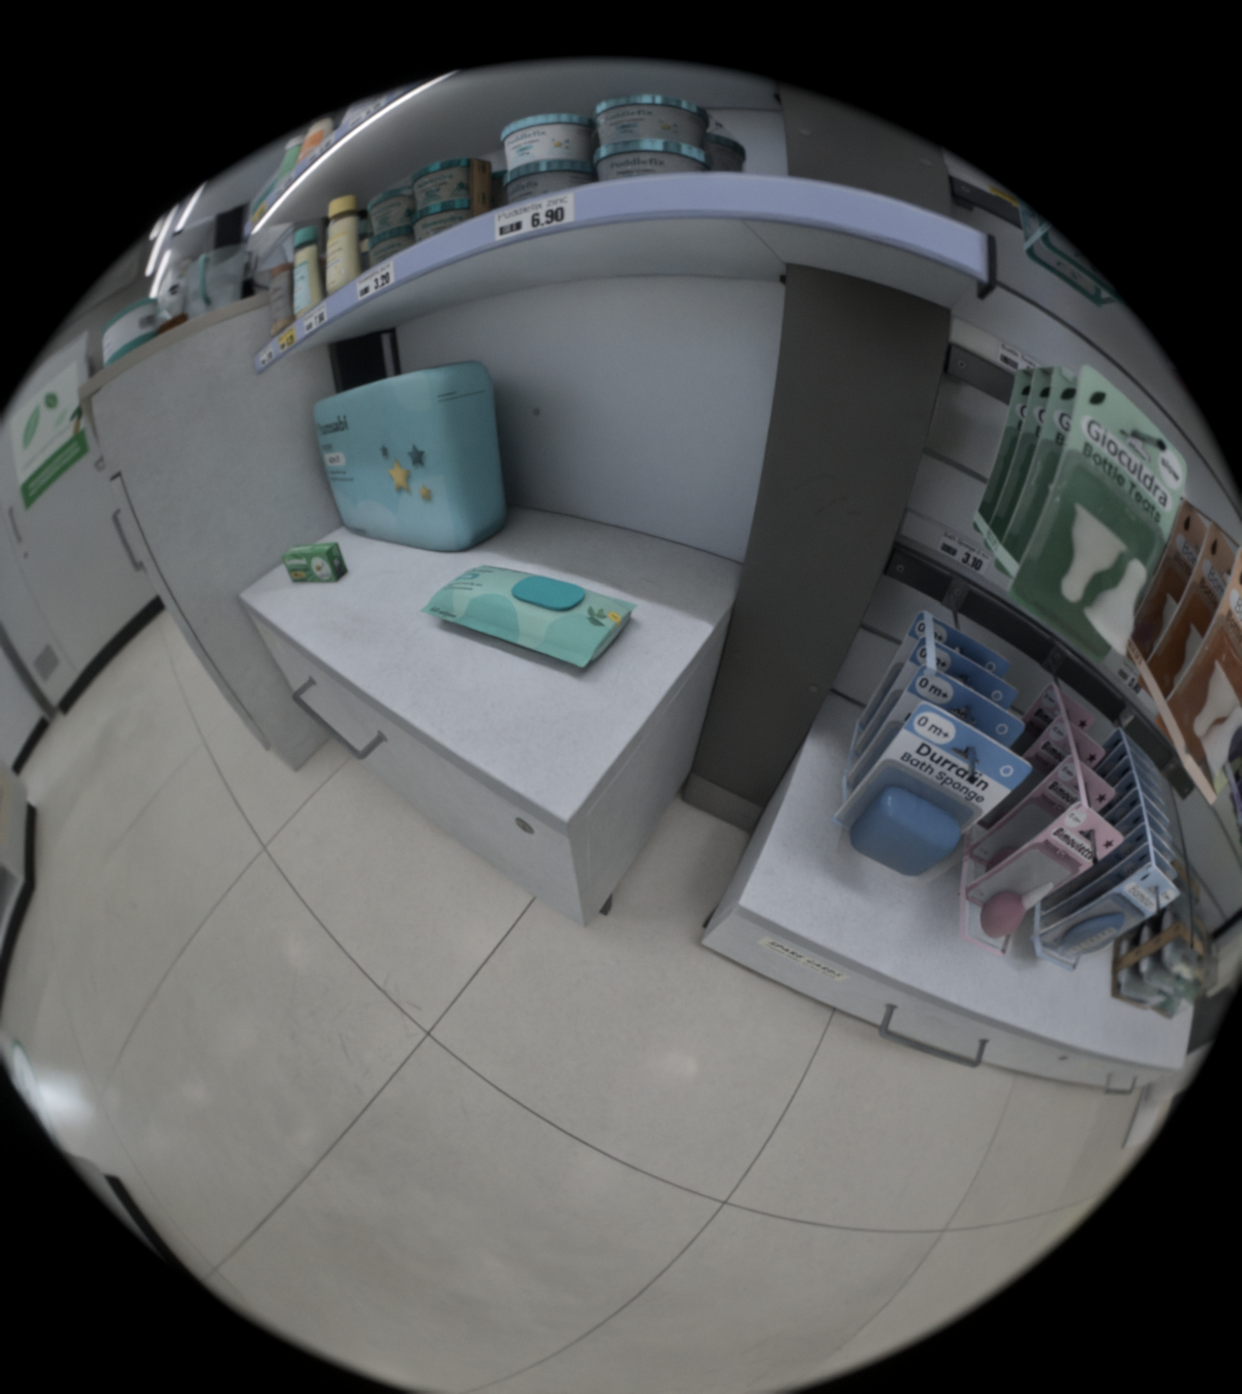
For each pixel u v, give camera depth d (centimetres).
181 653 109.8
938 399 21.6
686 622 40.6
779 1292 16.7
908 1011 33.2
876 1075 41.5
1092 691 24.1
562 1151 38.4
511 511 59.8
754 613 41.9
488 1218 30.0
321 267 22.6
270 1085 37.6
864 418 22.4
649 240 15.2
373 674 36.4
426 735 32.0
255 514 47.0
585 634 34.1
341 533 60.5
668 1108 42.6
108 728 86.0
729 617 44.2
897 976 29.8
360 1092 40.9
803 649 41.2
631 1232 29.3
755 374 31.1
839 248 9.5
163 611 138.3
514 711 33.2
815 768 45.1
